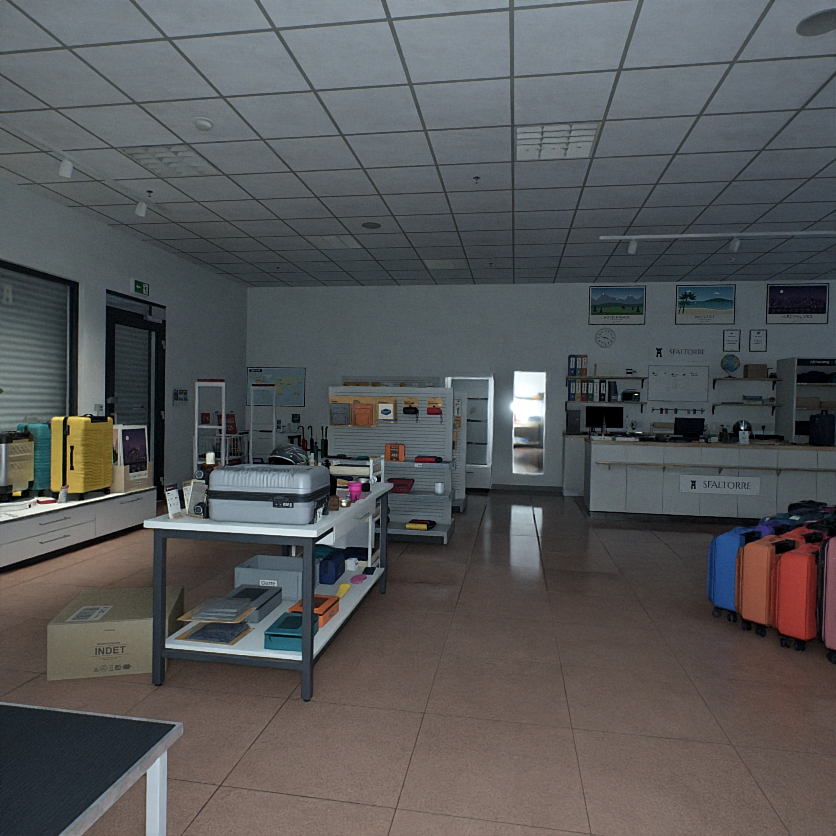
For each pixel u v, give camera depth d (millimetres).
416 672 2857
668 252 7209
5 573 4332
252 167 4854
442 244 7052
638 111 3820
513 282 9105
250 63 3365
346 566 4040
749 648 3227
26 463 4820
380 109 3860
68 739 1454
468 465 8961
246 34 3101
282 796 1937
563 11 2872
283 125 4109
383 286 9558
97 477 5316
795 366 8066
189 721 2379
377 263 8063
